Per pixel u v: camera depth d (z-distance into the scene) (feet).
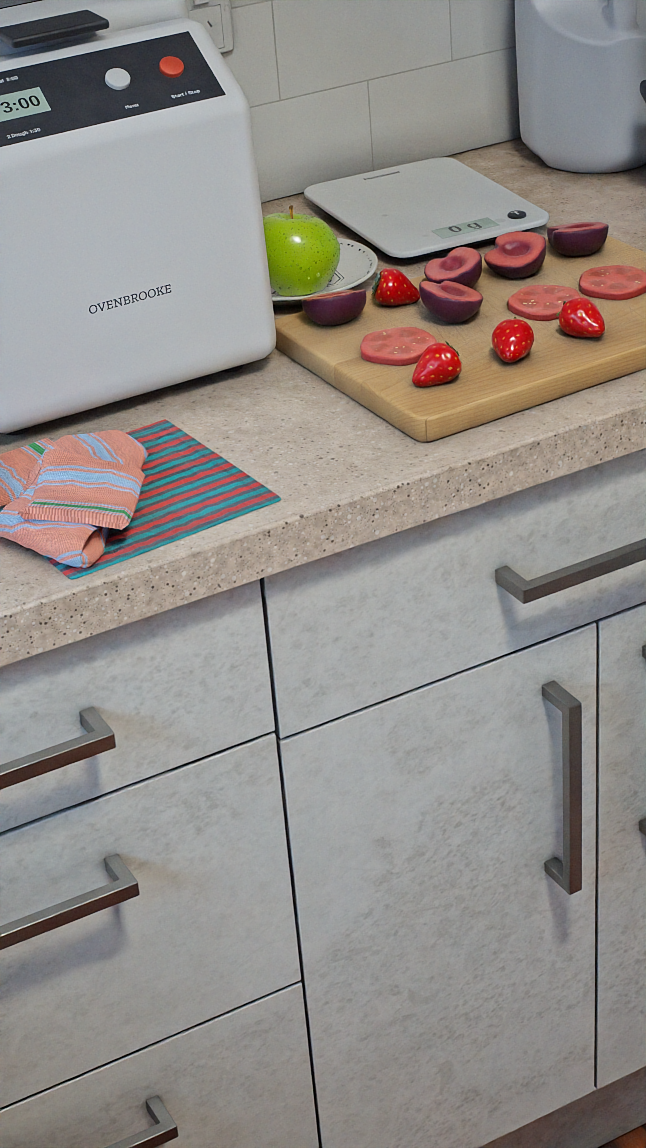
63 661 4.436
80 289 4.796
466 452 4.725
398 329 5.158
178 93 4.782
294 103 6.245
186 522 4.516
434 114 6.522
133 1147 5.046
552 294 5.289
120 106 4.722
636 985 6.017
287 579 4.652
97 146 4.674
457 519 4.832
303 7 6.112
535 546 5.001
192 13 5.906
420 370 4.868
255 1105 5.401
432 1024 5.620
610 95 6.156
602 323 5.025
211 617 4.589
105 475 4.536
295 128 6.287
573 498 4.994
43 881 4.685
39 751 4.388
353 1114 5.623
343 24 6.207
